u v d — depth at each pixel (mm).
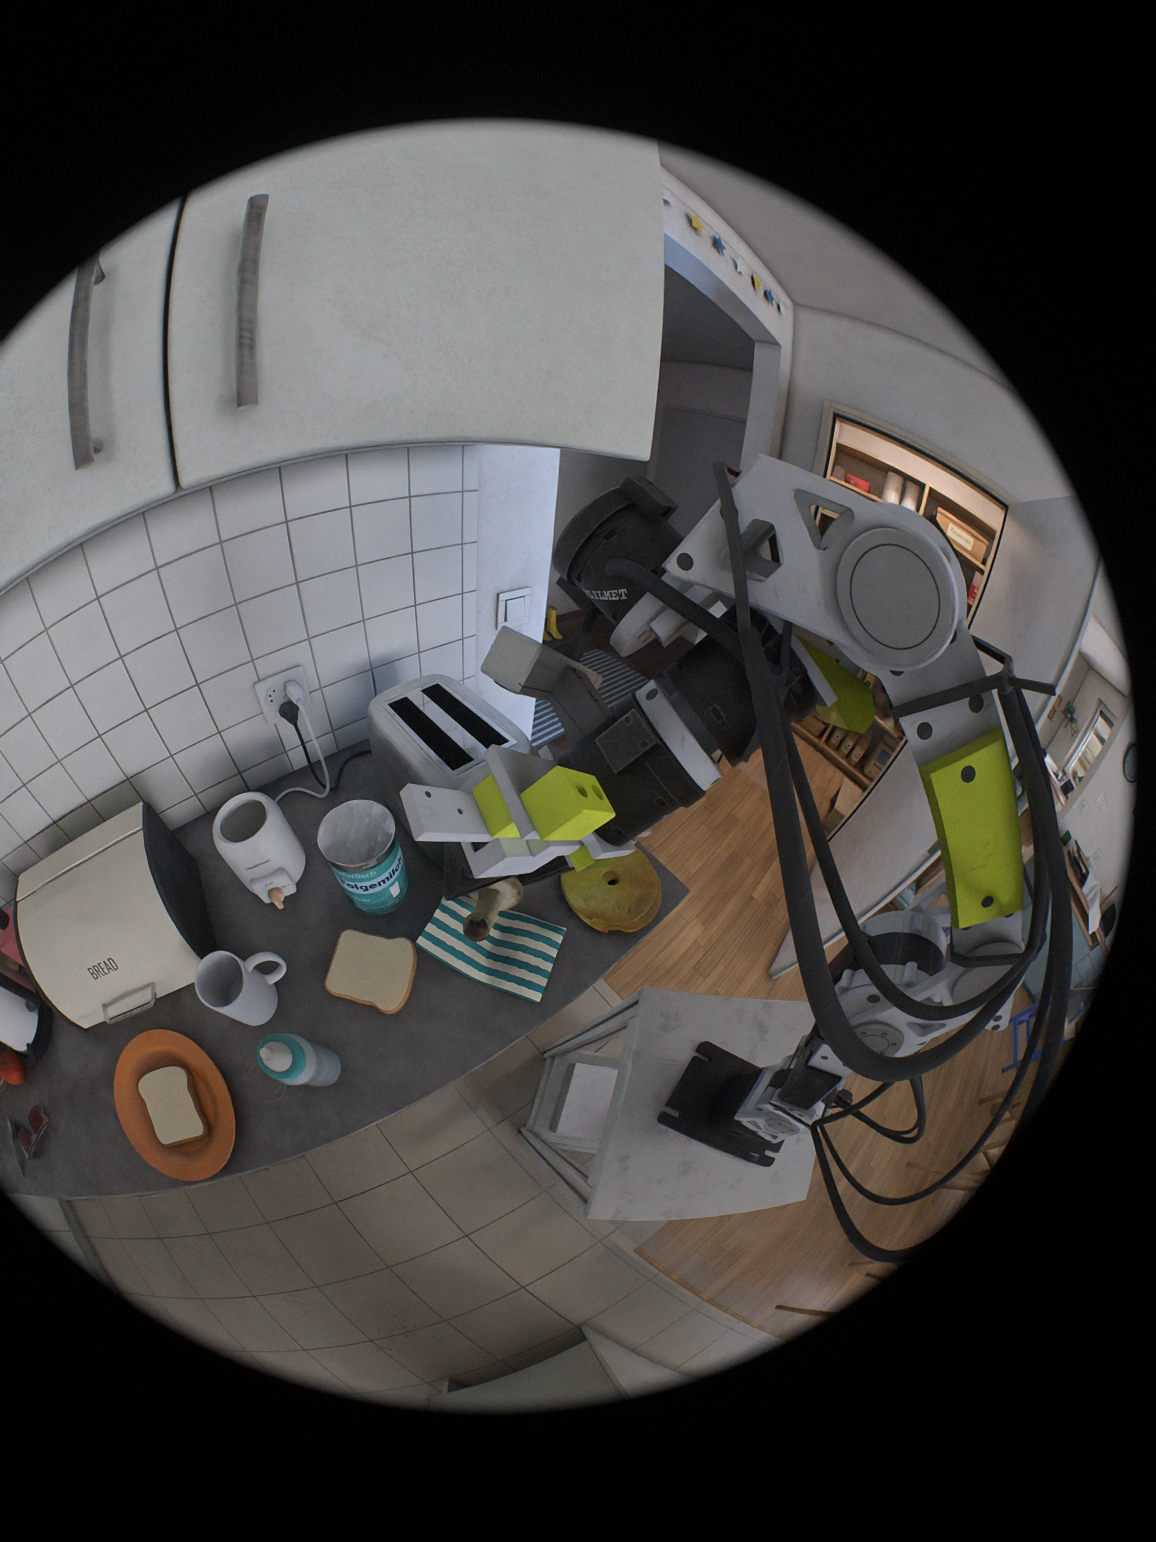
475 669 876
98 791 458
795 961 1091
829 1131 662
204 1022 382
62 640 308
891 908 1277
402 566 612
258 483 387
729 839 1725
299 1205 609
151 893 373
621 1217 232
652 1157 290
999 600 398
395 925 528
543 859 187
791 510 80
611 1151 303
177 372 91
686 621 162
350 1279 411
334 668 657
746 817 1821
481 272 125
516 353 192
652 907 535
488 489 608
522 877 253
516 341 184
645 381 256
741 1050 377
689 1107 326
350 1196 676
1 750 281
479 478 583
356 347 142
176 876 443
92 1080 246
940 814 75
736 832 1754
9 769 304
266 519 429
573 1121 758
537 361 204
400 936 505
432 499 559
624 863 579
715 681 144
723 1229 498
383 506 522
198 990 342
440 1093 989
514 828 160
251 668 556
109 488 112
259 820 563
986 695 52
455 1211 677
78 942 302
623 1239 560
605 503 144
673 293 763
